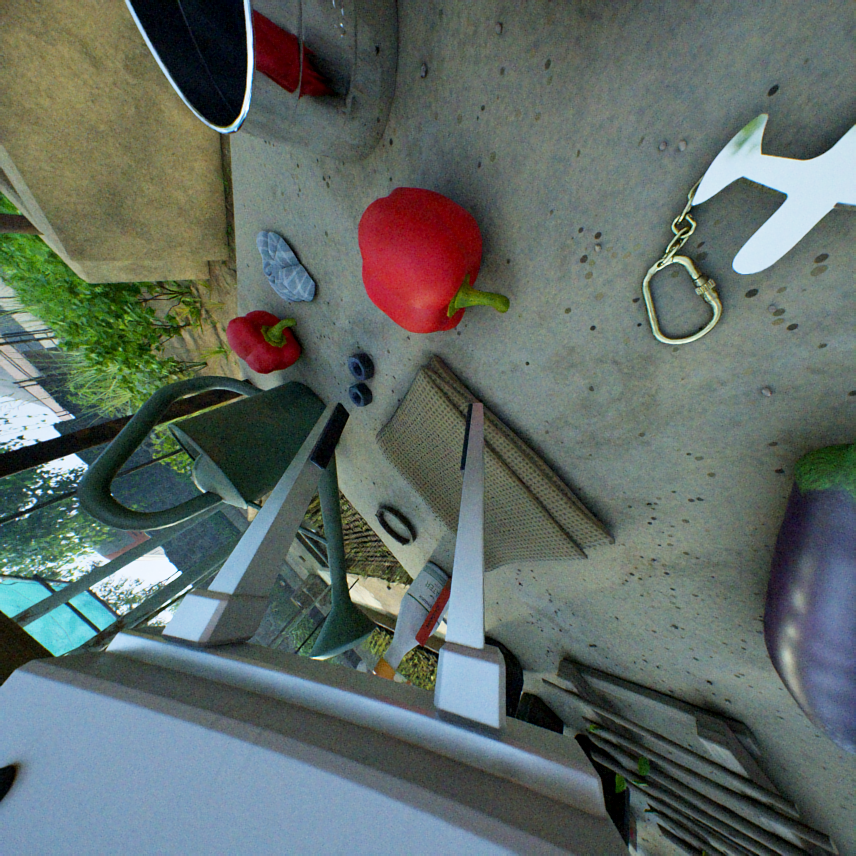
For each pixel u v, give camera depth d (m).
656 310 0.153
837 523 0.131
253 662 0.070
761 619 0.215
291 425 0.392
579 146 0.140
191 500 0.345
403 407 0.298
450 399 0.250
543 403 0.218
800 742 0.256
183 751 0.052
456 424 0.255
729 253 0.131
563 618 0.367
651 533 0.227
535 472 0.239
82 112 1.032
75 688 0.062
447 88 0.157
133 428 0.358
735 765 0.268
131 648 0.077
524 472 0.246
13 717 0.061
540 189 0.155
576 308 0.173
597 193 0.144
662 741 0.309
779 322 0.134
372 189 0.209
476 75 0.148
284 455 0.386
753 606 0.213
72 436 0.406
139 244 1.432
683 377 0.162
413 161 0.184
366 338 0.297
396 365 0.292
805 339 0.133
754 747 0.275
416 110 0.170
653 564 0.242
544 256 0.168
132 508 9.855
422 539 0.497
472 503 0.083
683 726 0.340
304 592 7.950
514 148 0.153
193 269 1.921
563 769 0.051
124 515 0.314
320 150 0.180
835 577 0.143
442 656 0.061
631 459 0.203
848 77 0.101
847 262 0.118
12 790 0.054
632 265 0.150
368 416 0.380
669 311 0.151
